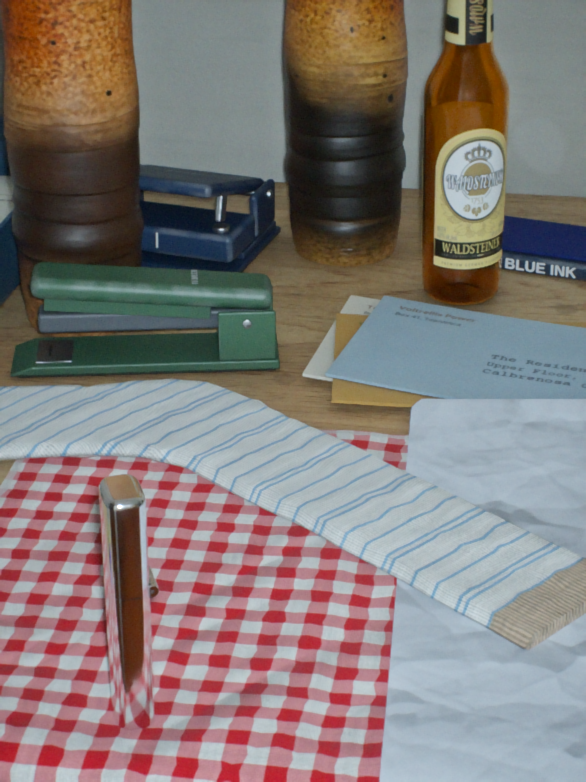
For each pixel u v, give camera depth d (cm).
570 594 77.8
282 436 90.9
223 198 109.8
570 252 111.5
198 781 68.0
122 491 66.7
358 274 112.0
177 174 112.2
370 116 108.1
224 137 128.4
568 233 114.3
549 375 97.5
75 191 99.1
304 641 75.9
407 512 83.9
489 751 68.4
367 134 108.6
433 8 121.9
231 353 99.0
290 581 80.2
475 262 105.6
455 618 77.4
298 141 110.1
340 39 105.5
